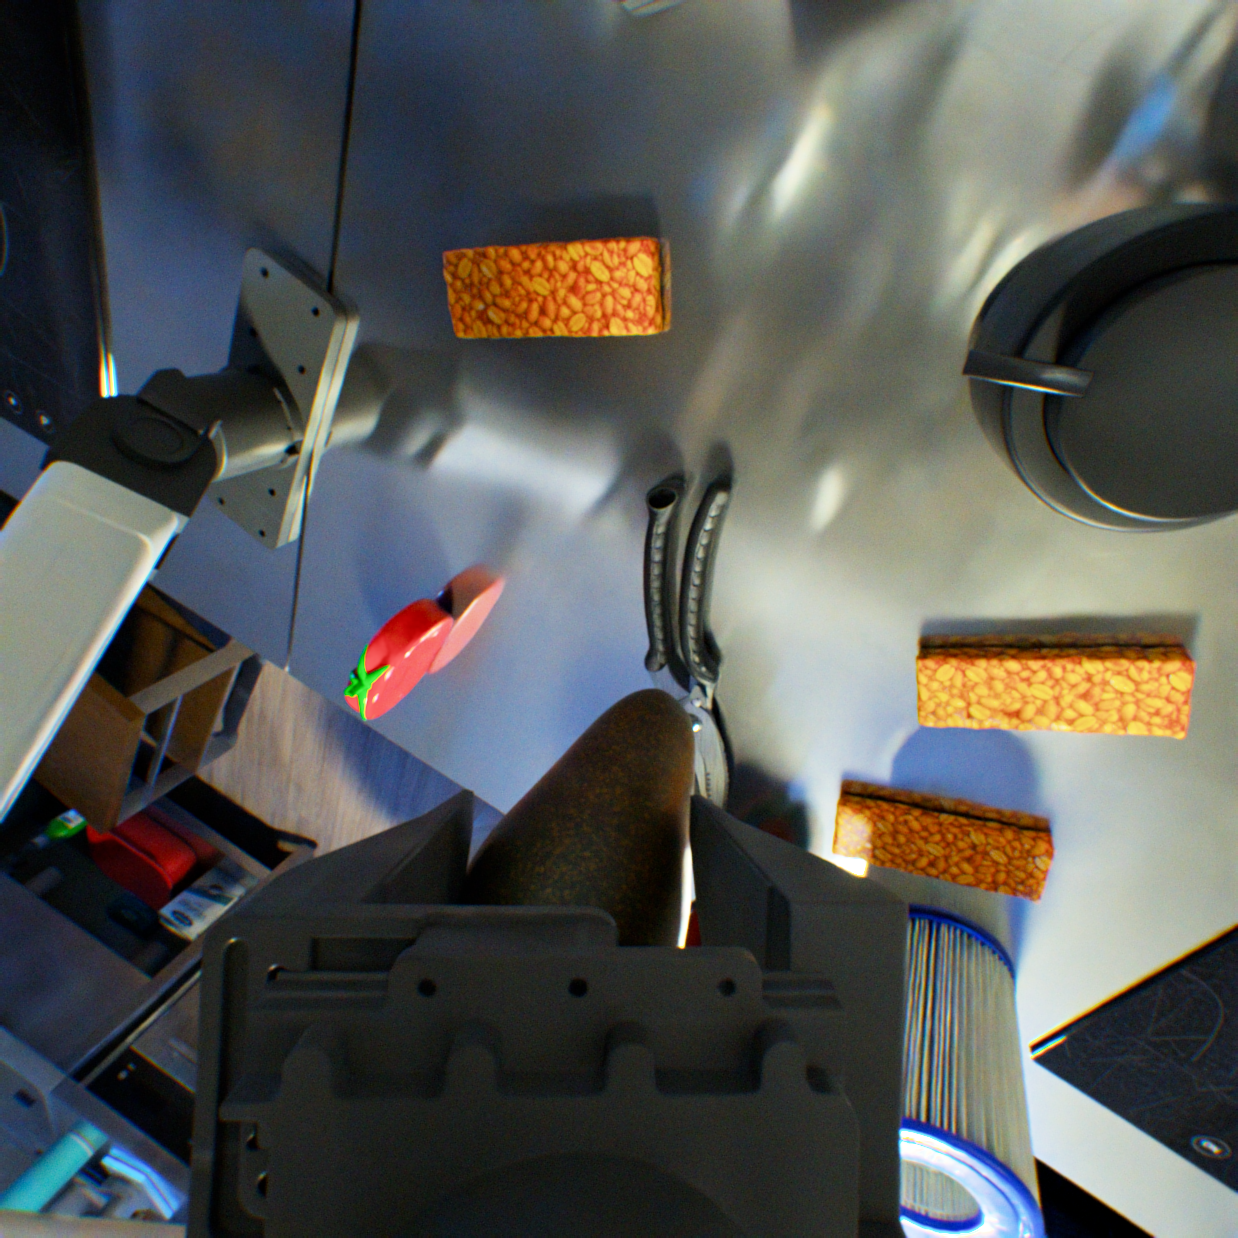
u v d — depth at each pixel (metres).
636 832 0.172
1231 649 0.315
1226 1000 0.388
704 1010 0.093
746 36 0.285
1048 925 0.416
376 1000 0.092
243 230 0.417
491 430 0.413
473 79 0.332
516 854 0.167
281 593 0.550
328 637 0.552
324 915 0.101
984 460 0.320
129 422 0.350
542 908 0.107
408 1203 0.085
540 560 0.440
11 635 0.287
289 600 0.550
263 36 0.362
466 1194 0.083
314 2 0.345
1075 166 0.265
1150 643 0.327
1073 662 0.330
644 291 0.331
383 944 0.103
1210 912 0.374
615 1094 0.086
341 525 0.493
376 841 0.137
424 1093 0.086
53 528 0.315
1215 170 0.252
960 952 0.425
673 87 0.302
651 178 0.321
